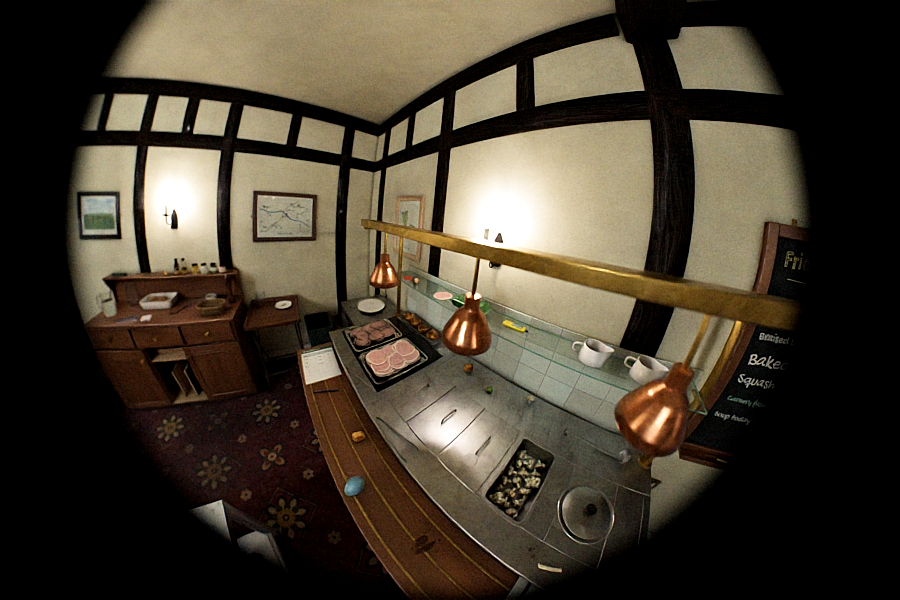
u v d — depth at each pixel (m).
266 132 1.196
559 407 0.605
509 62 0.779
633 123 0.441
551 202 0.716
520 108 0.775
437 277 1.257
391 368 0.822
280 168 1.358
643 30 0.271
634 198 0.475
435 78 1.142
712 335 0.230
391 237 1.731
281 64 0.813
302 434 0.801
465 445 0.465
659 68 0.306
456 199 1.121
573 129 0.618
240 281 1.198
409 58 0.940
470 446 0.460
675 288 0.174
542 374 0.696
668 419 0.118
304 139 1.458
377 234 1.949
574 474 0.284
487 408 0.644
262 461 0.478
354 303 1.602
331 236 1.819
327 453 0.388
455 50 0.853
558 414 0.562
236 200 1.122
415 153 1.420
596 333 0.558
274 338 1.428
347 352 0.918
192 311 0.718
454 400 0.685
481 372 0.880
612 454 0.298
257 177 1.225
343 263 1.941
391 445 0.447
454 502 0.260
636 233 0.474
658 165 0.393
